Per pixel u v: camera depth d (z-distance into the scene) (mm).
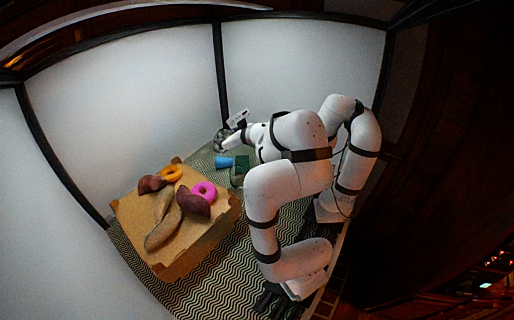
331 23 606
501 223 152
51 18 236
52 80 335
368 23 493
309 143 298
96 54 454
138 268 557
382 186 1018
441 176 689
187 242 512
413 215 903
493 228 186
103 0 391
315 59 752
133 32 517
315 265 330
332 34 636
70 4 274
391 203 1007
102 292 206
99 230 571
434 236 569
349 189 458
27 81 240
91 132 556
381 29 478
